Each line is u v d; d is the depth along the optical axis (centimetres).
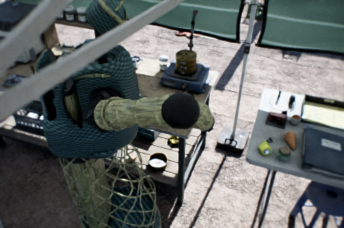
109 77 144.1
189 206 265.4
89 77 144.7
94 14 131.7
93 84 147.0
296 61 421.9
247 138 313.1
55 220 258.7
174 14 256.4
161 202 268.8
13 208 267.7
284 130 221.9
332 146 203.4
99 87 147.7
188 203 267.5
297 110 236.9
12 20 258.3
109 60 154.8
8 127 309.3
